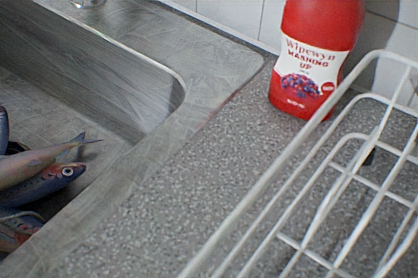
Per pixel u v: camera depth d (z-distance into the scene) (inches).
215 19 26.82
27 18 28.98
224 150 21.09
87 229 18.08
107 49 26.21
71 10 27.14
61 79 30.46
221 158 20.78
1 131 27.89
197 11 27.26
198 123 21.87
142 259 17.53
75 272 17.11
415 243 18.53
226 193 19.59
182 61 24.77
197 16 27.35
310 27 19.13
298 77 21.01
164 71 24.51
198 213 18.90
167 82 24.82
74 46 27.80
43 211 26.57
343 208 19.39
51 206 26.80
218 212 18.98
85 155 29.24
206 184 19.84
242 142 21.44
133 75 26.12
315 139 21.76
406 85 22.43
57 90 31.44
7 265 17.10
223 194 19.55
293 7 19.13
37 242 17.71
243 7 25.21
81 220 18.33
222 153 20.97
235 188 19.77
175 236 18.19
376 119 22.77
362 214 19.25
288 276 17.36
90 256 17.53
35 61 31.06
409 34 20.97
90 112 30.60
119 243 17.91
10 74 33.53
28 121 30.84
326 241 18.37
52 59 29.82
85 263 17.35
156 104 26.32
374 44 22.15
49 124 30.76
